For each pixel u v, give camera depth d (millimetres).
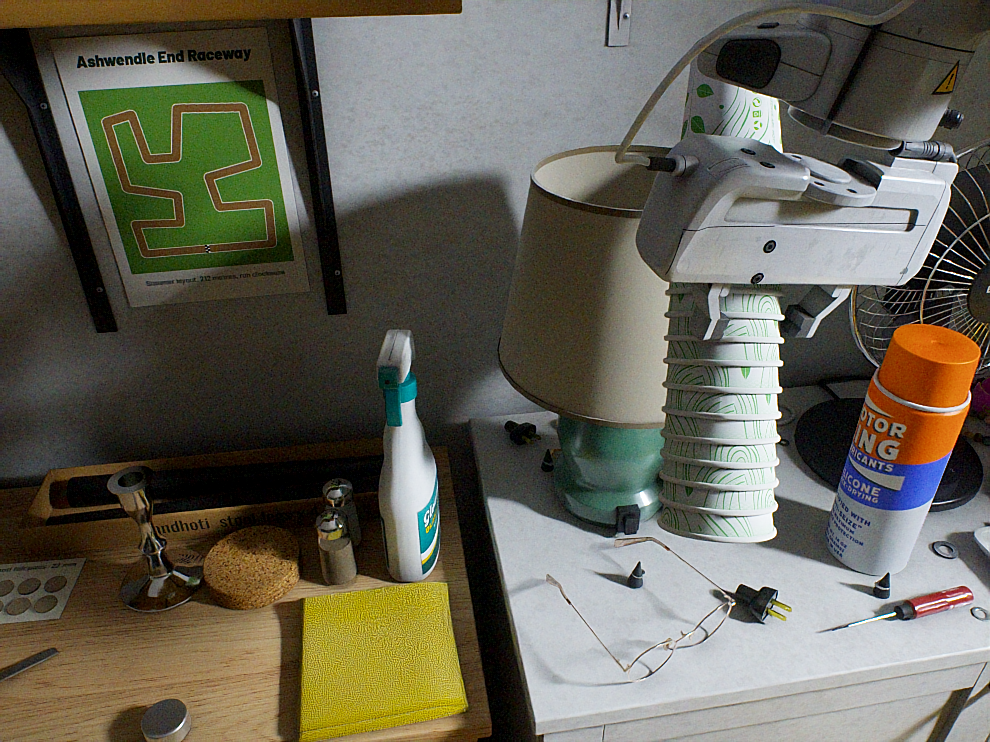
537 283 651
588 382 644
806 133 863
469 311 914
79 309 834
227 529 846
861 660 659
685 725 673
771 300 488
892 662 657
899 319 733
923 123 376
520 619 701
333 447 936
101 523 815
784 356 1027
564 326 639
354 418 968
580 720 622
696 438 488
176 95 735
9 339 838
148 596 764
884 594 715
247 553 795
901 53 354
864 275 468
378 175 810
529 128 809
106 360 871
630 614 705
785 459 901
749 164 385
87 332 849
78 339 852
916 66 356
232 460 922
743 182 384
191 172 776
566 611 708
